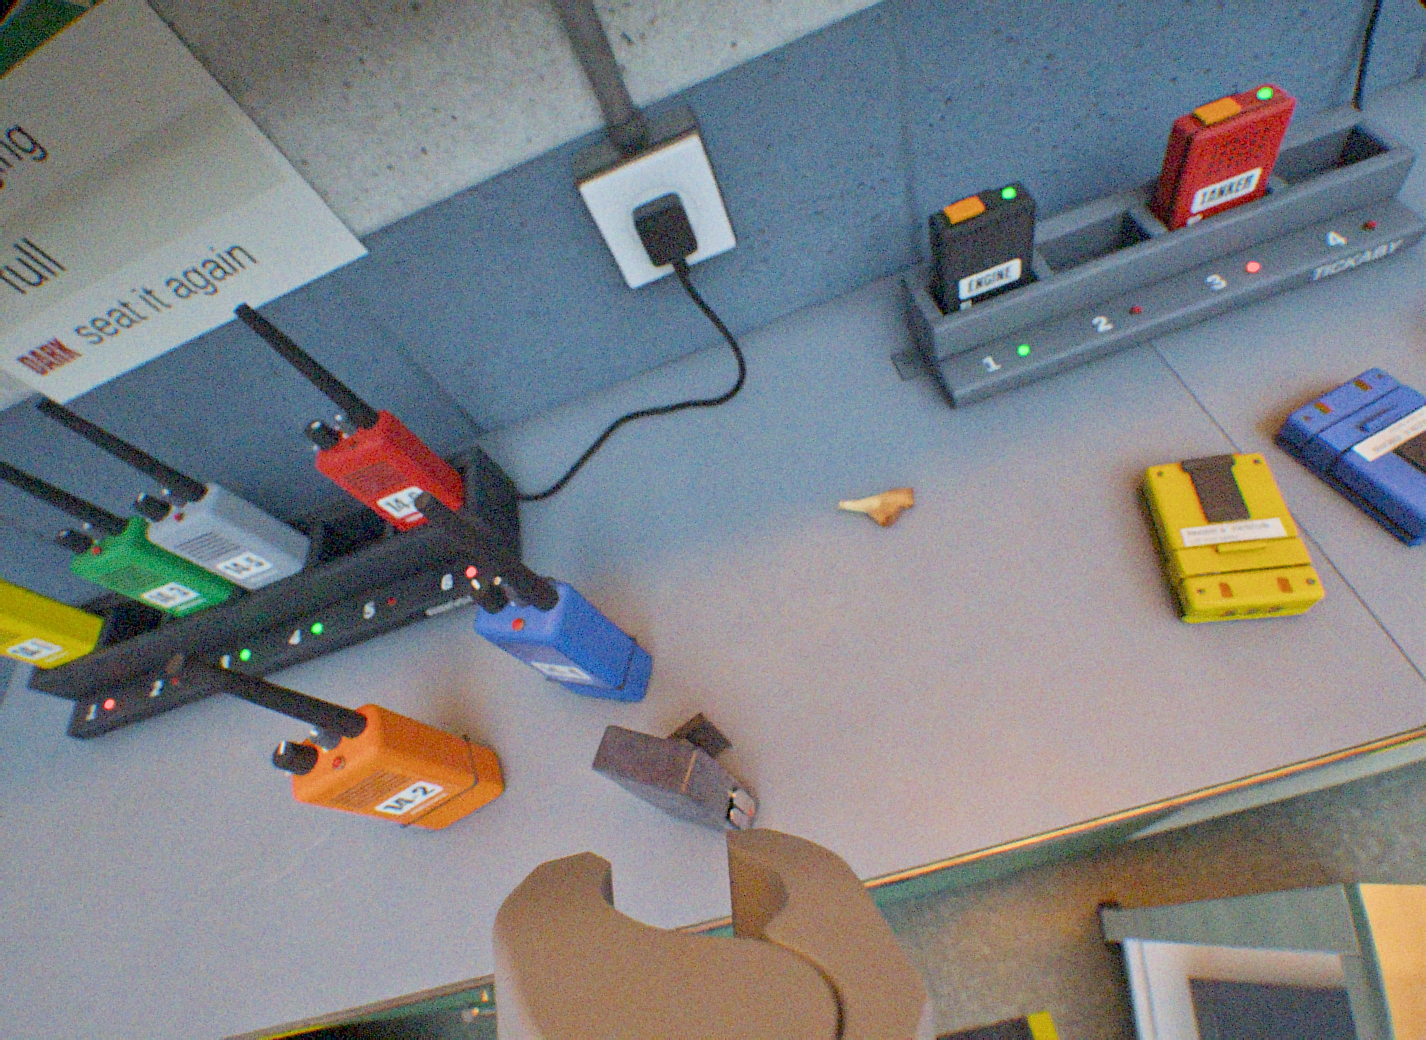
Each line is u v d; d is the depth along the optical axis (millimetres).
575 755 462
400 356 571
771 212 529
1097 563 418
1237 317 472
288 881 481
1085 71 484
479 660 526
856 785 398
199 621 552
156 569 510
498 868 439
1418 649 344
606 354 611
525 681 504
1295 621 369
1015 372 479
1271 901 434
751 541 504
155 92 384
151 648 568
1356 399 390
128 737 604
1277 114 402
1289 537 366
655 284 562
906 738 402
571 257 527
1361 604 363
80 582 718
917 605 441
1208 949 817
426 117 427
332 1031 1309
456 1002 1001
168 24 362
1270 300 471
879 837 380
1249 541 372
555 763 463
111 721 591
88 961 498
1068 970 1018
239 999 447
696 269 558
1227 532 376
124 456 438
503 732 488
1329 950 364
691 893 396
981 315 472
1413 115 512
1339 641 357
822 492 506
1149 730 365
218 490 492
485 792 446
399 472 478
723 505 528
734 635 470
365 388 588
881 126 490
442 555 543
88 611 606
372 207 465
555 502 584
